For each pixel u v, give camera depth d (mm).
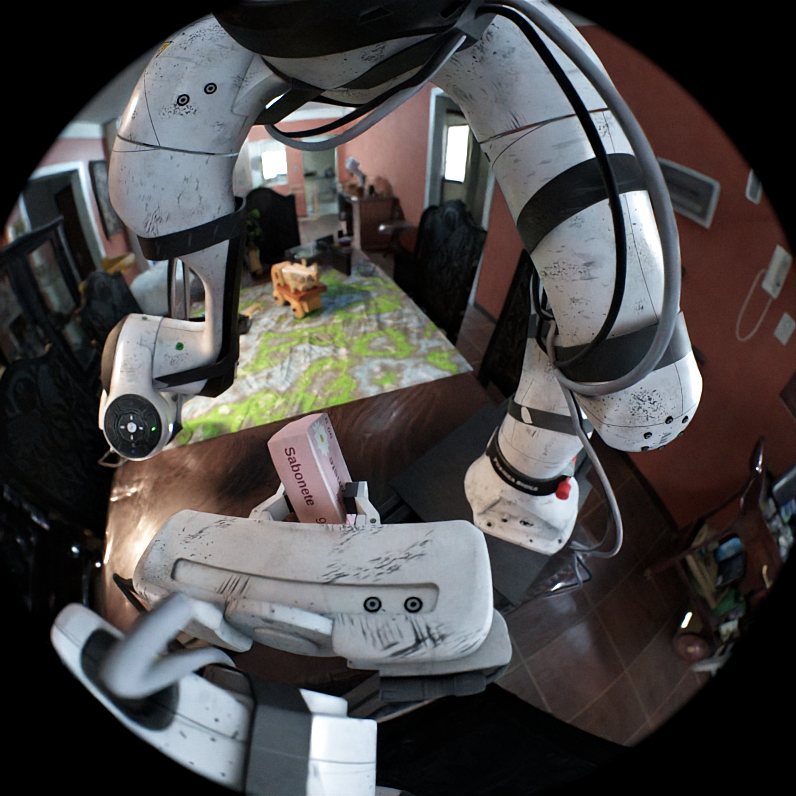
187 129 90
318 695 61
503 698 275
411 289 1495
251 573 112
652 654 582
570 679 631
